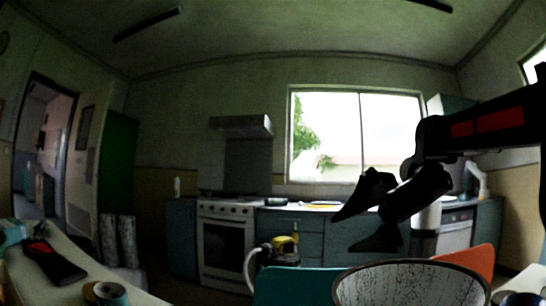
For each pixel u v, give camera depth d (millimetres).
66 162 1562
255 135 2194
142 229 2356
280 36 2103
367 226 1424
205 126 2434
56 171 1969
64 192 1526
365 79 2244
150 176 2454
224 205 1627
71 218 1427
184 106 2536
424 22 1458
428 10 1272
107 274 373
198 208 1655
